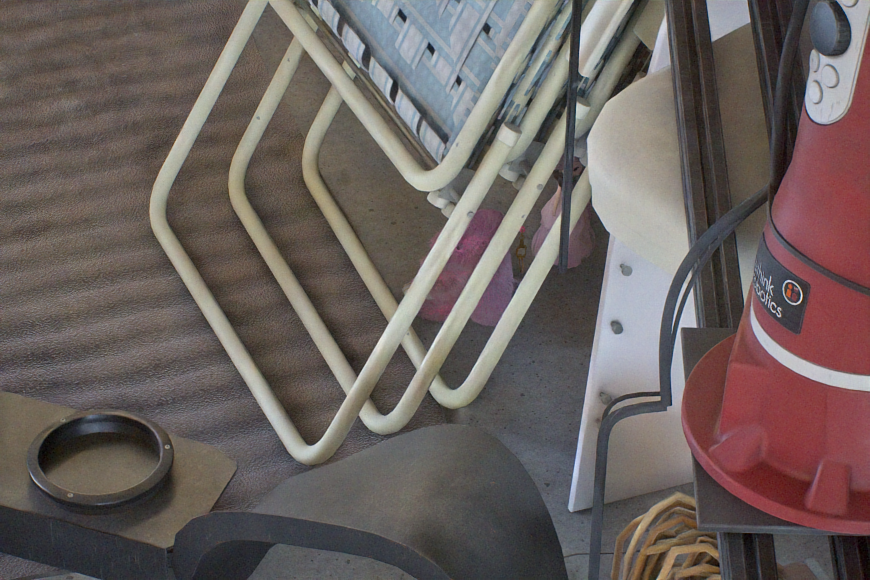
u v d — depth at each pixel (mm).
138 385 3023
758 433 1585
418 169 2781
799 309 1523
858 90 1440
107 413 2804
